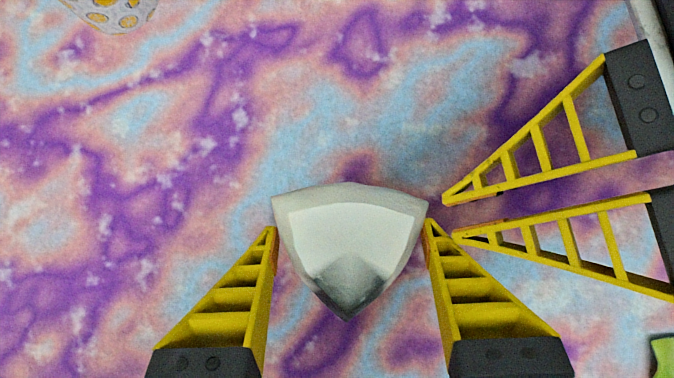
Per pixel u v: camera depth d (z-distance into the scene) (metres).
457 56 0.399
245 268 0.177
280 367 0.373
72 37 0.417
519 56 0.396
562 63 0.394
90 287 0.388
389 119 0.394
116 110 0.406
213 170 0.396
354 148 0.393
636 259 0.371
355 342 0.373
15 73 0.415
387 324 0.374
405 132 0.392
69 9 0.380
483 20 0.401
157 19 0.415
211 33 0.411
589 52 0.394
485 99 0.393
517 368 0.131
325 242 0.179
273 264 0.185
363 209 0.177
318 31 0.407
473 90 0.394
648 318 0.365
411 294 0.376
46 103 0.410
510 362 0.133
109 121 0.405
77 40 0.416
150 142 0.401
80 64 0.413
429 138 0.391
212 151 0.398
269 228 0.197
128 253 0.390
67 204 0.398
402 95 0.396
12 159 0.405
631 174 0.380
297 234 0.178
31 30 0.420
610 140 0.384
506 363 0.133
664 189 0.129
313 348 0.374
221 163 0.396
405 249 0.181
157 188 0.396
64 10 0.421
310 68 0.403
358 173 0.390
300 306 0.379
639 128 0.130
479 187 0.159
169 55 0.410
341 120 0.396
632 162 0.381
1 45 0.419
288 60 0.405
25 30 0.420
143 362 0.379
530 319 0.146
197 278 0.385
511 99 0.392
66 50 0.416
